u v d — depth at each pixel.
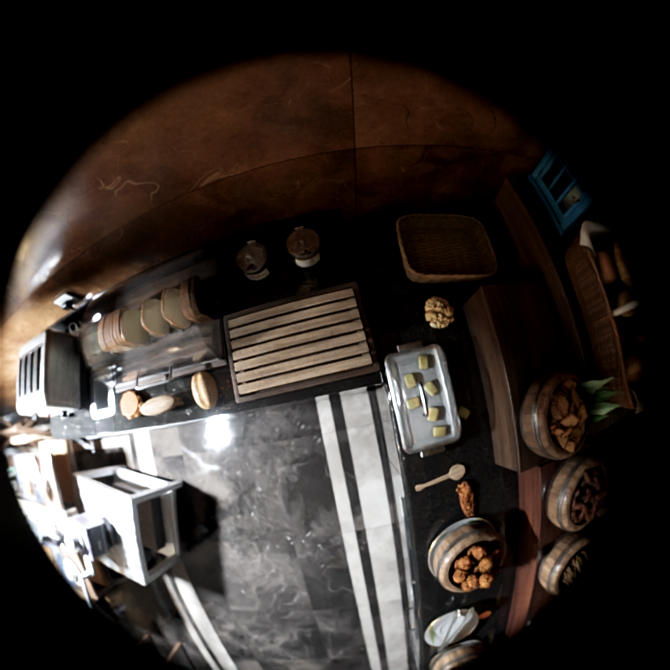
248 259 0.677
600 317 0.380
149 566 1.604
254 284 0.749
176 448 1.689
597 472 0.385
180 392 0.734
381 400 1.201
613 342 0.351
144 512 1.404
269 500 1.594
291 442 1.623
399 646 1.349
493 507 0.613
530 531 0.526
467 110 0.341
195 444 1.679
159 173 0.417
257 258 0.675
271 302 0.705
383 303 0.707
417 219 0.669
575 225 0.429
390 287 0.711
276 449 1.627
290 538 1.552
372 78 0.288
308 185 0.585
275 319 0.691
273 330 0.688
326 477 1.580
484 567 0.445
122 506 1.114
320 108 0.359
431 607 0.587
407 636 1.360
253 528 1.580
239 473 1.630
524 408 0.487
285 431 1.634
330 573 1.498
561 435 0.405
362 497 1.545
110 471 1.514
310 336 0.677
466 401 0.658
